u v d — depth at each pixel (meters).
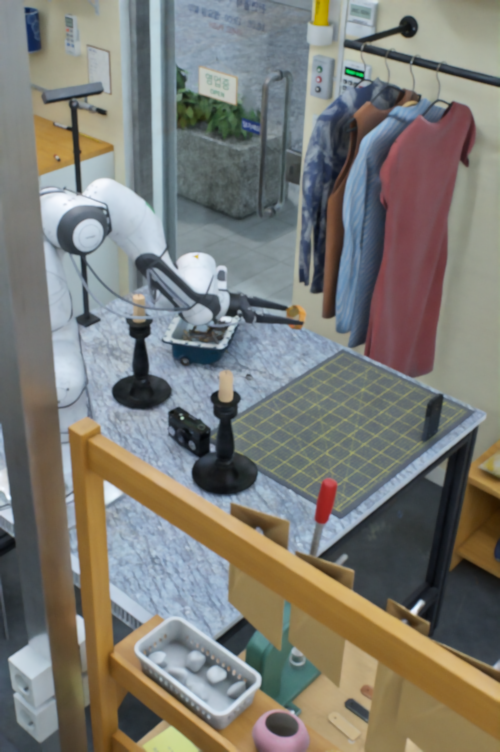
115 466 1.322
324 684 1.975
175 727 1.544
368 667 2.014
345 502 2.349
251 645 1.837
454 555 3.337
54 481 1.438
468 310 3.349
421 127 2.721
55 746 1.746
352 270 2.934
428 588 3.010
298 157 3.674
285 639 1.847
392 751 1.243
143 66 4.056
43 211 2.011
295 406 2.671
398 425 2.614
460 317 3.383
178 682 1.538
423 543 3.484
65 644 1.621
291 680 1.961
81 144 4.233
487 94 2.985
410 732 1.183
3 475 2.378
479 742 1.105
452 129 2.888
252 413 2.638
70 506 2.292
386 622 1.086
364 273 2.968
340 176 2.868
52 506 1.457
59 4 4.120
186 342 2.778
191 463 2.458
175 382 2.754
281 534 1.216
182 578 2.130
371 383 2.776
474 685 1.019
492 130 3.021
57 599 1.556
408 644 1.063
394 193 2.755
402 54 2.771
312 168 2.860
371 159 2.753
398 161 2.696
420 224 2.930
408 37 3.076
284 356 2.884
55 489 1.447
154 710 1.569
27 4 4.259
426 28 3.033
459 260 3.292
